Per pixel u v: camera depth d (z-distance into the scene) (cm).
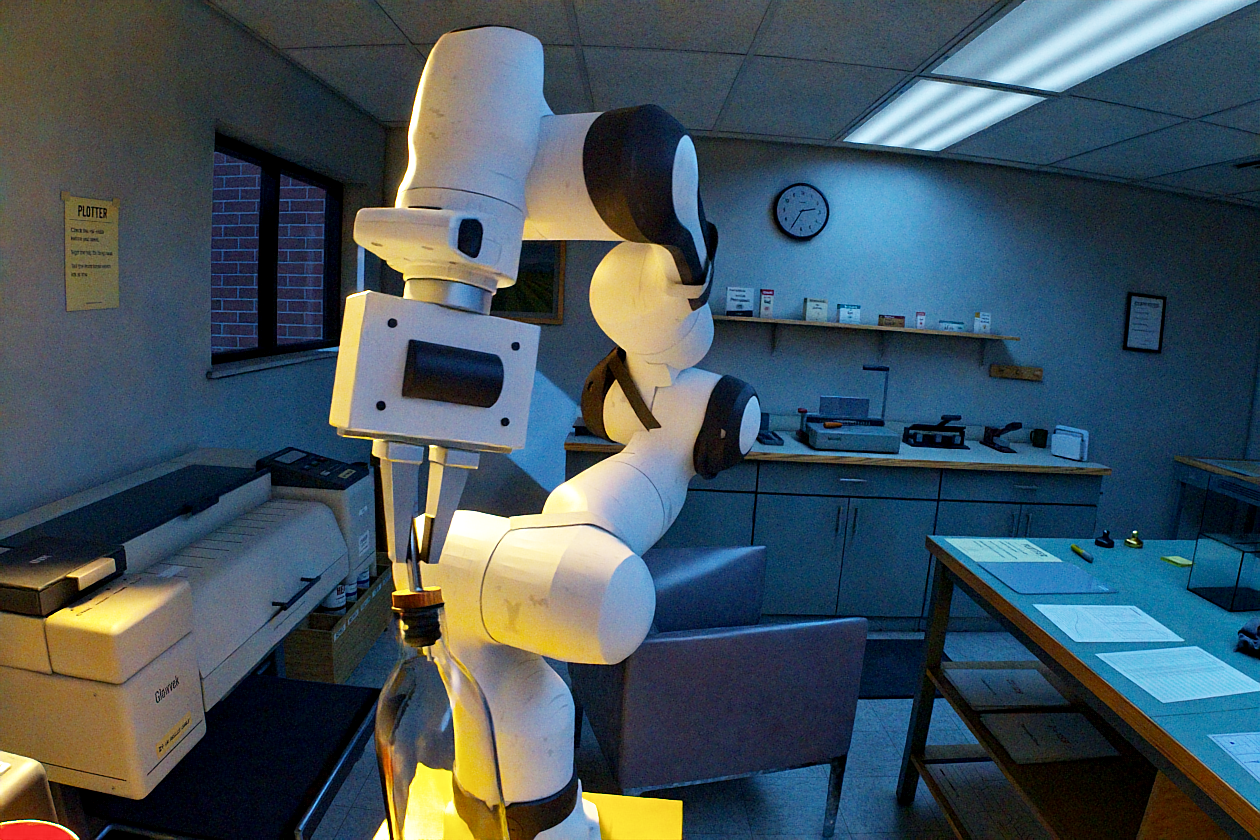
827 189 395.0
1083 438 358.6
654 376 86.4
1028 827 185.4
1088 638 146.2
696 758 193.3
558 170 52.6
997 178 392.2
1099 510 422.0
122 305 186.1
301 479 206.6
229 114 231.2
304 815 142.0
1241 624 151.1
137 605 112.3
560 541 63.4
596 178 51.3
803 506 357.1
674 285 65.8
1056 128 302.5
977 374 409.9
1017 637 169.7
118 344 185.7
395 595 50.1
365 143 362.7
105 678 104.3
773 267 402.1
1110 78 229.7
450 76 46.7
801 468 354.1
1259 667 128.8
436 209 44.6
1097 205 393.3
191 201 215.3
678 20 226.9
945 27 210.2
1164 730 108.6
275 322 308.4
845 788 238.7
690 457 86.8
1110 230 395.4
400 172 395.7
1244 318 401.8
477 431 50.4
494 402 50.0
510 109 47.5
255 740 178.2
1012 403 412.3
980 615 365.5
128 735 106.3
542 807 66.0
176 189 206.3
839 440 355.9
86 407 173.7
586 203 52.8
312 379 321.8
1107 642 144.2
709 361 410.6
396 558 49.3
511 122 47.7
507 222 48.5
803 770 249.4
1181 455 398.5
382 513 360.2
